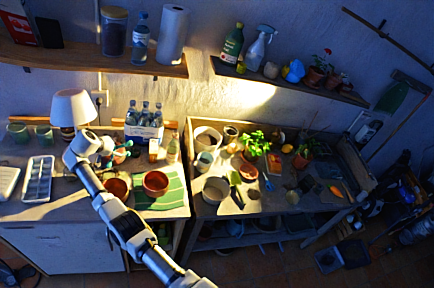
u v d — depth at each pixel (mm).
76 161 741
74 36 854
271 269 2077
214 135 1444
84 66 785
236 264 2001
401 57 1355
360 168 1716
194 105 1354
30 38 737
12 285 1304
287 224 1970
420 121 2028
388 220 2956
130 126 1115
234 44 1010
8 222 792
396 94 1589
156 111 1122
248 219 1934
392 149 2327
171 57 927
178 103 1313
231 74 1054
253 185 1400
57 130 1111
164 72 912
